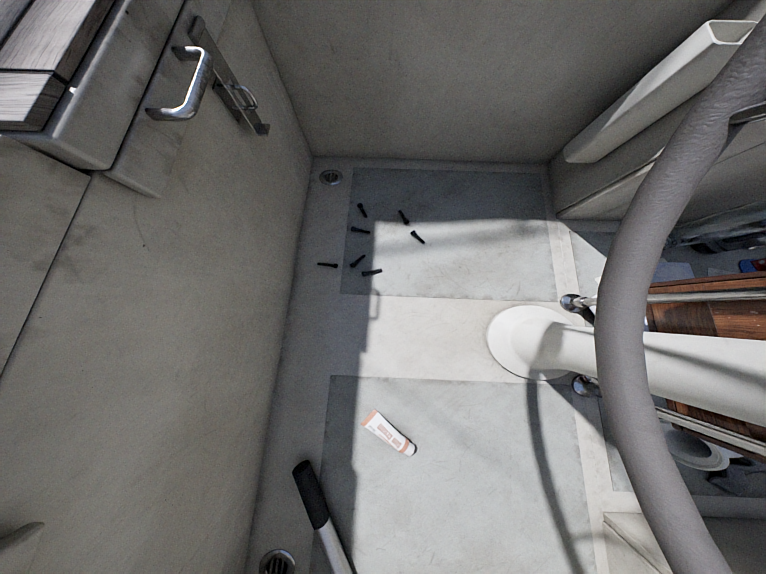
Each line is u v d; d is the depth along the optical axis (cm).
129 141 16.0
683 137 13.8
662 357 23.1
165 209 20.6
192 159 23.1
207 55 18.5
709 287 30.7
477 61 37.0
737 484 40.5
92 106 13.8
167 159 18.8
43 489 13.9
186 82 20.1
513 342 44.9
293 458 43.2
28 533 12.5
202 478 27.5
